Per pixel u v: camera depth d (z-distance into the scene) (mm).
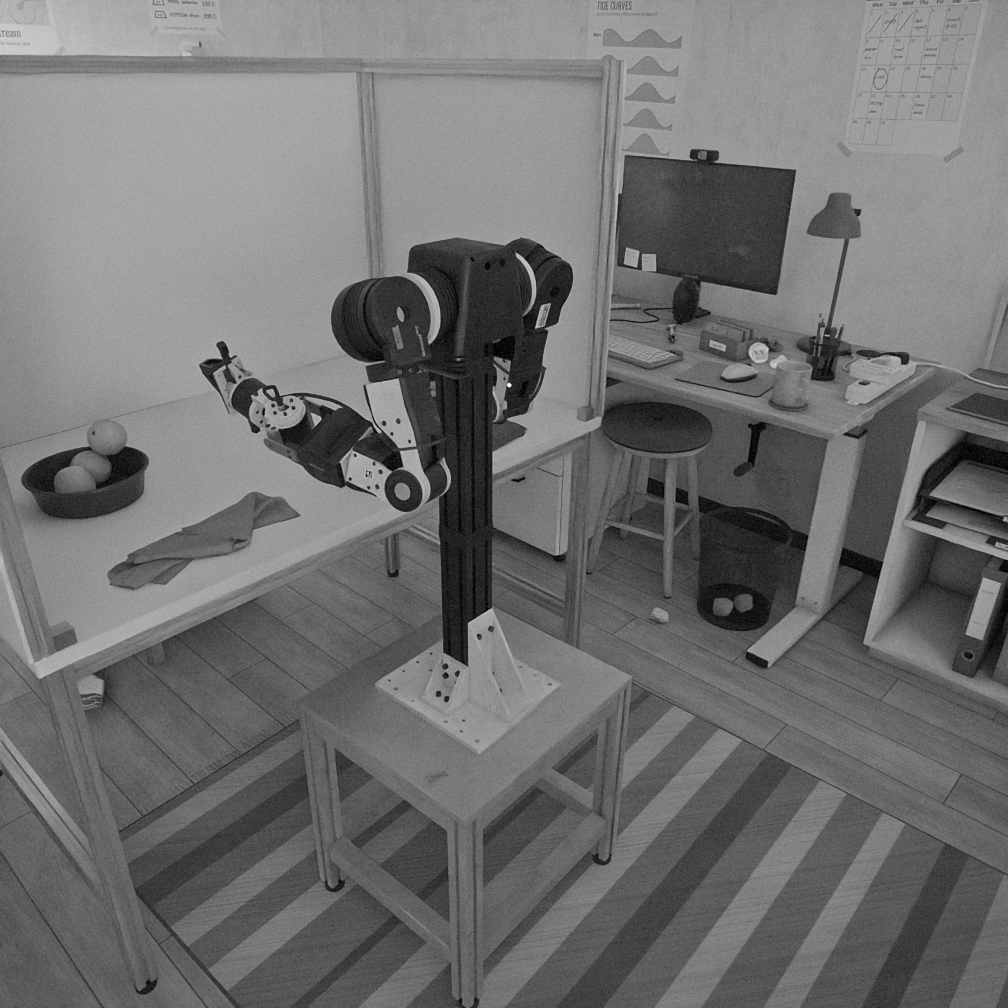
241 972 1544
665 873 1739
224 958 1568
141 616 1249
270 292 2131
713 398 2107
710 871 1744
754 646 2360
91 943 1599
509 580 2329
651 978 1540
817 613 2501
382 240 2294
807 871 1746
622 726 1599
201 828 1832
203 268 1982
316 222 2164
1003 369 2312
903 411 2533
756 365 2336
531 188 1893
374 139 2176
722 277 2444
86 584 1323
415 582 2715
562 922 1638
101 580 1333
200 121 1869
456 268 1122
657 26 2660
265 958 1568
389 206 2230
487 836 1819
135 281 1876
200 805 1889
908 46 2213
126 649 1260
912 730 2127
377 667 1575
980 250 2256
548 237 1906
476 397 1248
